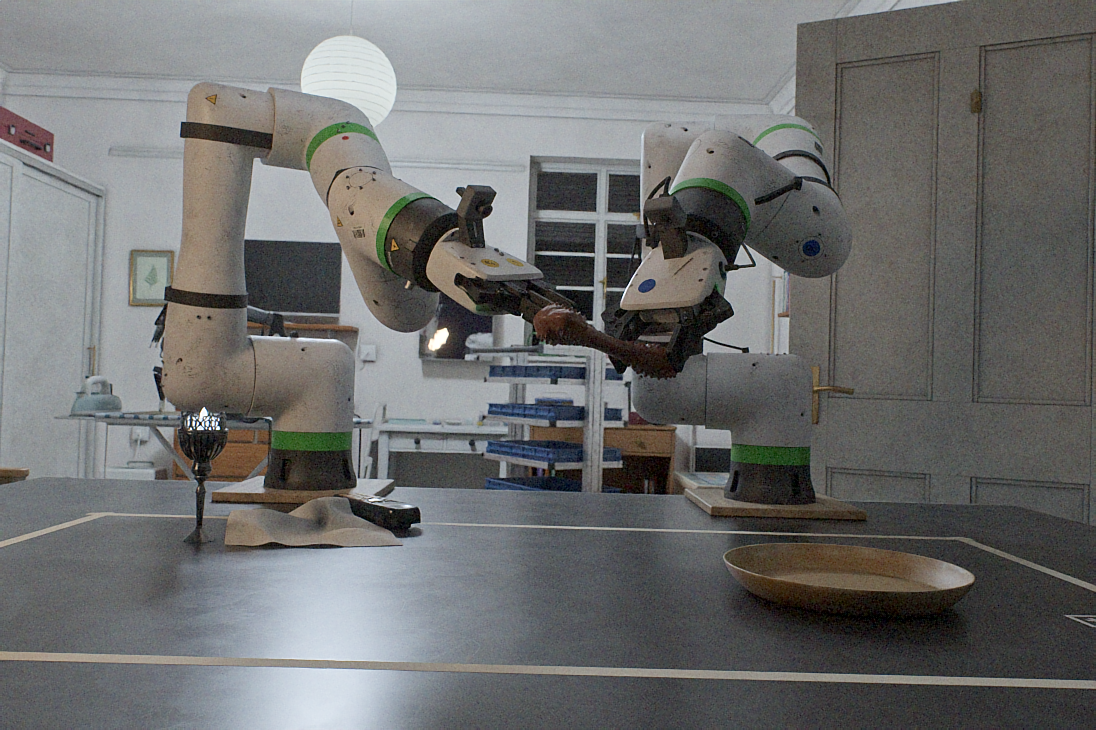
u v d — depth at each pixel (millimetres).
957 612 868
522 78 5103
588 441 4058
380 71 3656
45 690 580
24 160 4447
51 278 4814
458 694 597
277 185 5344
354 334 5339
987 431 2226
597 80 5096
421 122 5380
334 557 1037
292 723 538
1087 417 2135
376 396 5336
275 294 5165
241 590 865
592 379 4071
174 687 593
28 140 4640
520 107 5389
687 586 944
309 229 5344
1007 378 2221
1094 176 2150
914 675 668
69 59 5027
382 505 1249
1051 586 1003
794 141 1360
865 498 2355
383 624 761
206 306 1429
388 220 1063
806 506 1514
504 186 5387
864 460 2348
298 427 1524
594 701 592
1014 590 976
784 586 845
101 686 591
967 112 2270
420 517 1255
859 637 768
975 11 2270
